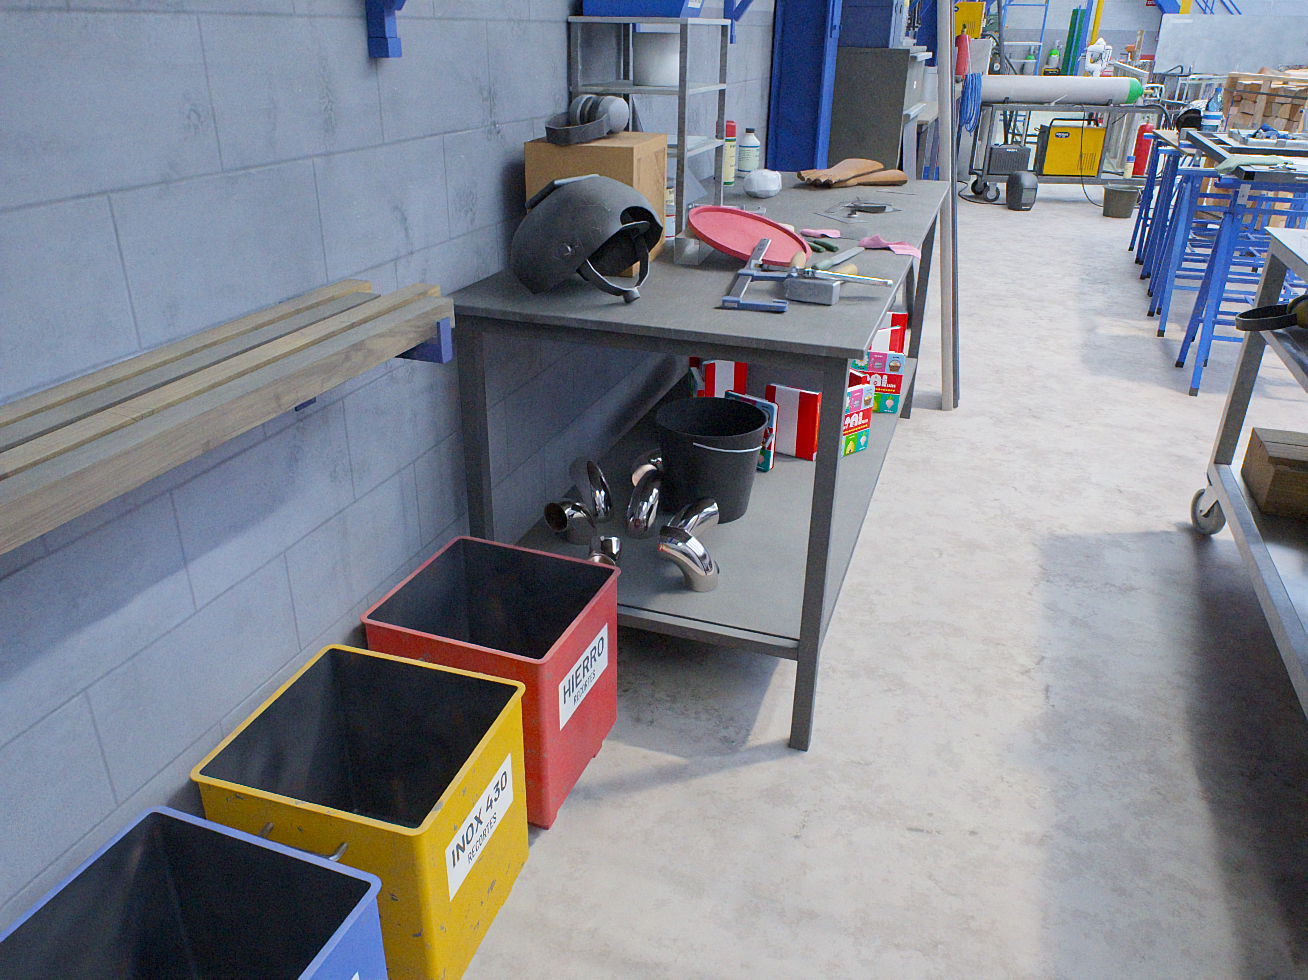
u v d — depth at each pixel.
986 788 2.004
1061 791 2.000
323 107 1.551
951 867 1.814
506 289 2.023
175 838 1.346
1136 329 5.132
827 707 2.236
